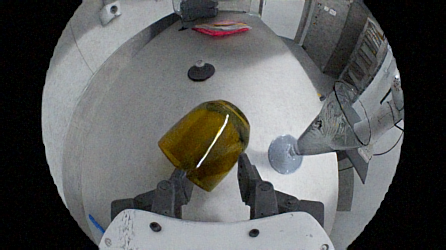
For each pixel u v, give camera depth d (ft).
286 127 0.583
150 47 1.192
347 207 1.108
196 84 0.749
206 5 1.617
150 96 0.709
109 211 0.261
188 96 0.696
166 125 0.595
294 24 6.868
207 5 1.618
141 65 0.950
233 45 1.055
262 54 0.970
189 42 1.133
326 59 4.919
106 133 0.552
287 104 0.663
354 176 1.523
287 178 0.443
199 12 1.767
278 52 1.022
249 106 0.654
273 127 0.585
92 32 0.321
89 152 0.448
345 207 1.209
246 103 0.665
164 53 1.030
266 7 6.132
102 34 0.490
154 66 0.906
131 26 0.909
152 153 0.510
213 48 1.018
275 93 0.708
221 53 0.960
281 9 5.920
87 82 0.520
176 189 0.208
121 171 0.436
